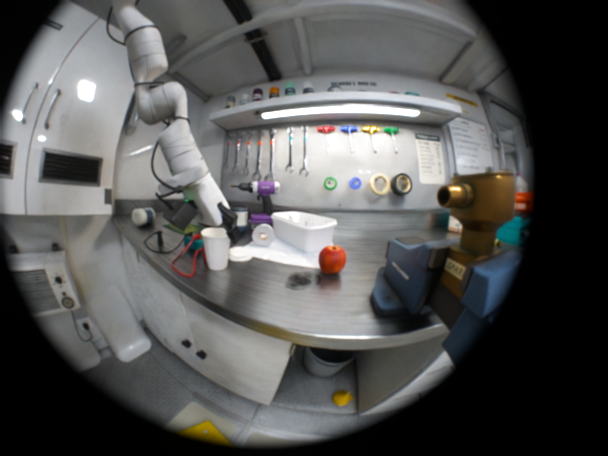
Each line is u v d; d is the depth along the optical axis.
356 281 0.214
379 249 0.344
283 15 0.366
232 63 0.732
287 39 0.535
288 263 0.324
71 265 0.197
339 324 0.118
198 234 0.372
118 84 0.293
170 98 0.190
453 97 0.326
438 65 0.285
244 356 0.181
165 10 0.271
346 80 0.667
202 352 0.228
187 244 0.360
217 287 0.210
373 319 0.107
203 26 0.427
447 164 0.381
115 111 0.315
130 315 0.378
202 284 0.210
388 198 0.537
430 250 0.083
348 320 0.121
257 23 0.416
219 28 0.455
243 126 0.878
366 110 0.502
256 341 0.177
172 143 0.208
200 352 0.226
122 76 0.296
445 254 0.065
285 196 0.766
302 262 0.327
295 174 0.736
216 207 0.252
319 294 0.195
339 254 0.250
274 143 0.797
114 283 0.388
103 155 0.299
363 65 0.592
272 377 0.144
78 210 0.208
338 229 0.627
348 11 0.275
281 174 0.766
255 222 0.616
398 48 0.363
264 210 0.643
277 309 0.165
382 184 0.571
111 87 0.271
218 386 0.202
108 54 0.203
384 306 0.112
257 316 0.149
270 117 0.745
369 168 0.602
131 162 0.589
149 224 0.488
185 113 0.221
